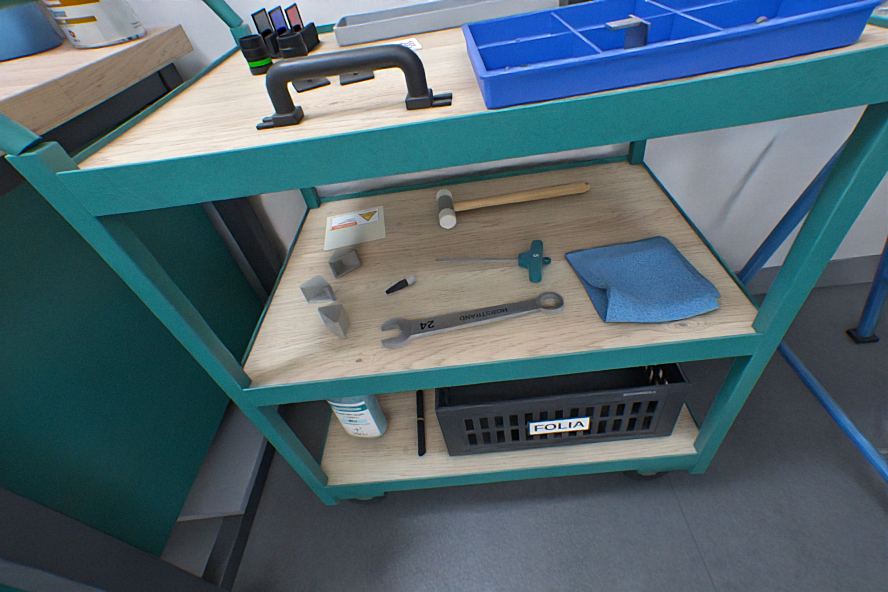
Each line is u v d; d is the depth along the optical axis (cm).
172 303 46.2
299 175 36.1
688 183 100.2
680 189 101.2
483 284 67.4
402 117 38.2
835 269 119.2
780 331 51.9
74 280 58.1
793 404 99.3
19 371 50.7
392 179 97.1
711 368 108.8
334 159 35.3
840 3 36.0
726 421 66.1
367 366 58.4
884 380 101.1
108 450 60.0
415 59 36.8
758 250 90.3
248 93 51.1
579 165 90.3
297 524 94.3
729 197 103.1
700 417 99.7
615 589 78.3
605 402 68.9
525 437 75.8
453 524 89.8
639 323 57.4
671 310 56.9
